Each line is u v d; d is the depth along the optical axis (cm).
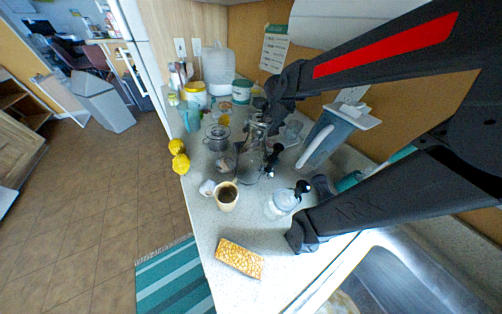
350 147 43.8
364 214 13.3
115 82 335.8
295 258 29.2
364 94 37.0
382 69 10.5
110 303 76.0
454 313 23.5
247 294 24.7
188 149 51.5
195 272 89.4
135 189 130.2
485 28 6.0
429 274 27.6
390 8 15.1
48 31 289.9
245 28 73.9
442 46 7.4
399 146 33.8
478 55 6.4
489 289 25.6
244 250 28.7
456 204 7.6
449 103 24.8
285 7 48.9
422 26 8.1
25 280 79.0
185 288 83.3
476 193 6.9
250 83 73.4
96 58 254.3
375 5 16.1
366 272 37.7
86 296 77.0
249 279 26.3
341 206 16.0
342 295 34.2
